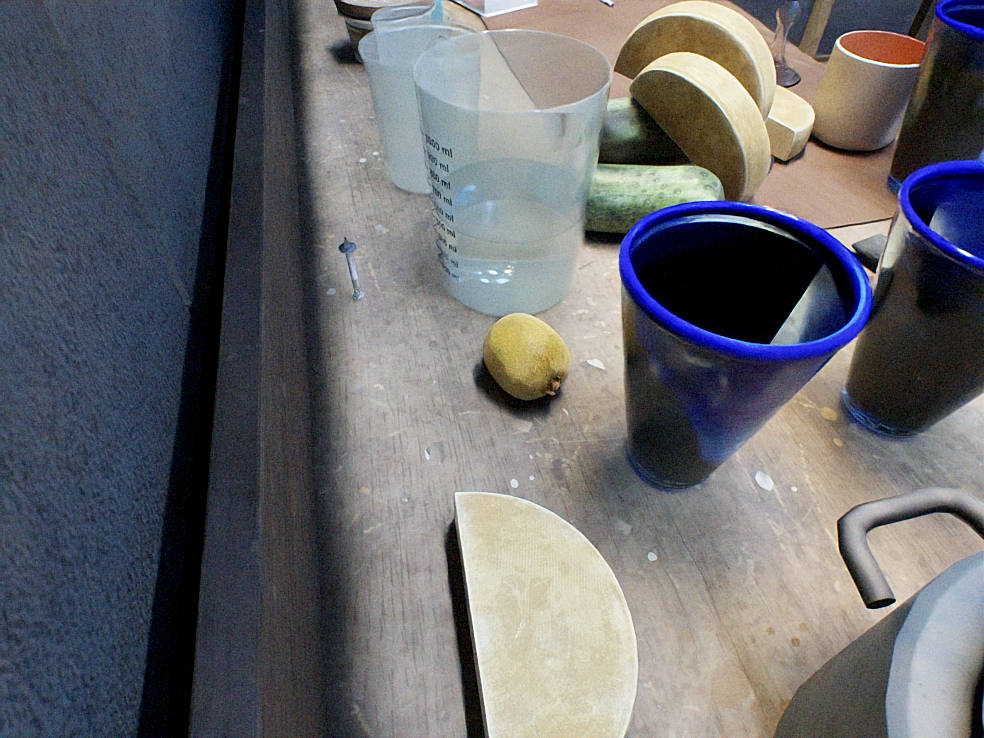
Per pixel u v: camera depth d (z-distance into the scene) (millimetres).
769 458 347
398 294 443
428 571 303
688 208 279
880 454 348
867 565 211
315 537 308
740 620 287
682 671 272
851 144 558
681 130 499
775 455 348
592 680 244
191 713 172
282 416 282
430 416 368
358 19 665
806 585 298
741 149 459
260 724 171
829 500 329
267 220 341
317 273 460
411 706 263
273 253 341
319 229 497
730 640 281
